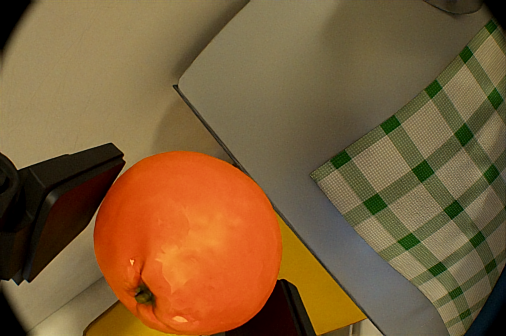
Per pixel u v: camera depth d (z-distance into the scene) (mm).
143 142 215
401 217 127
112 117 144
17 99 66
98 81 107
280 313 66
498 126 93
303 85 130
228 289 53
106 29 82
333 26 116
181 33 126
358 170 130
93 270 535
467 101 98
